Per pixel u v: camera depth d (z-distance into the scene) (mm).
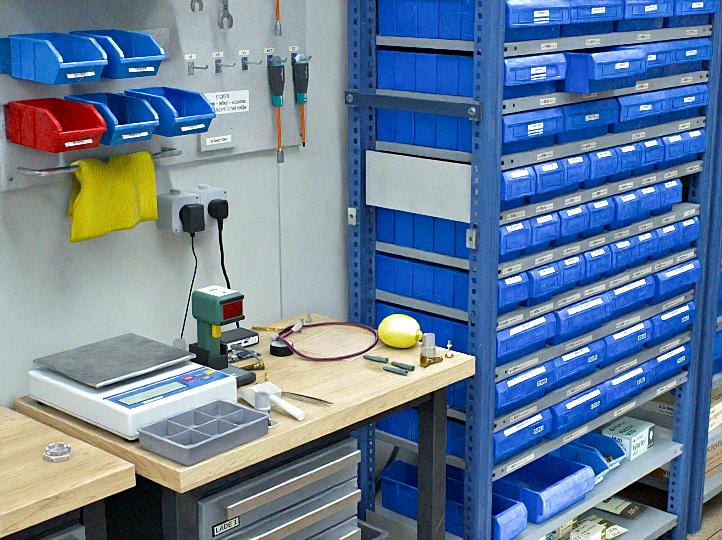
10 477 1987
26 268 2342
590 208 2956
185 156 2568
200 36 2542
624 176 3086
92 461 2049
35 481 1972
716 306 3578
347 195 2983
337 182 2948
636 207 3099
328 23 2834
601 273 3110
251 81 2669
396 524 3053
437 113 2660
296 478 2234
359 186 2884
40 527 1988
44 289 2381
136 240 2527
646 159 3116
